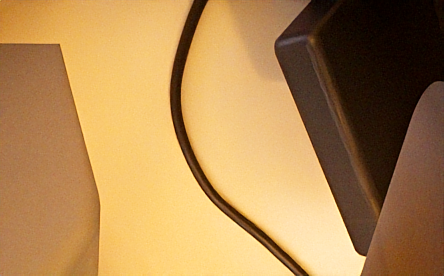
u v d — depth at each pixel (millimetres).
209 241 359
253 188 324
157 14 291
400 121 201
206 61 294
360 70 185
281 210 324
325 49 174
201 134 319
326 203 309
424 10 213
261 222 334
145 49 305
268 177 316
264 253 346
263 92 290
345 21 180
